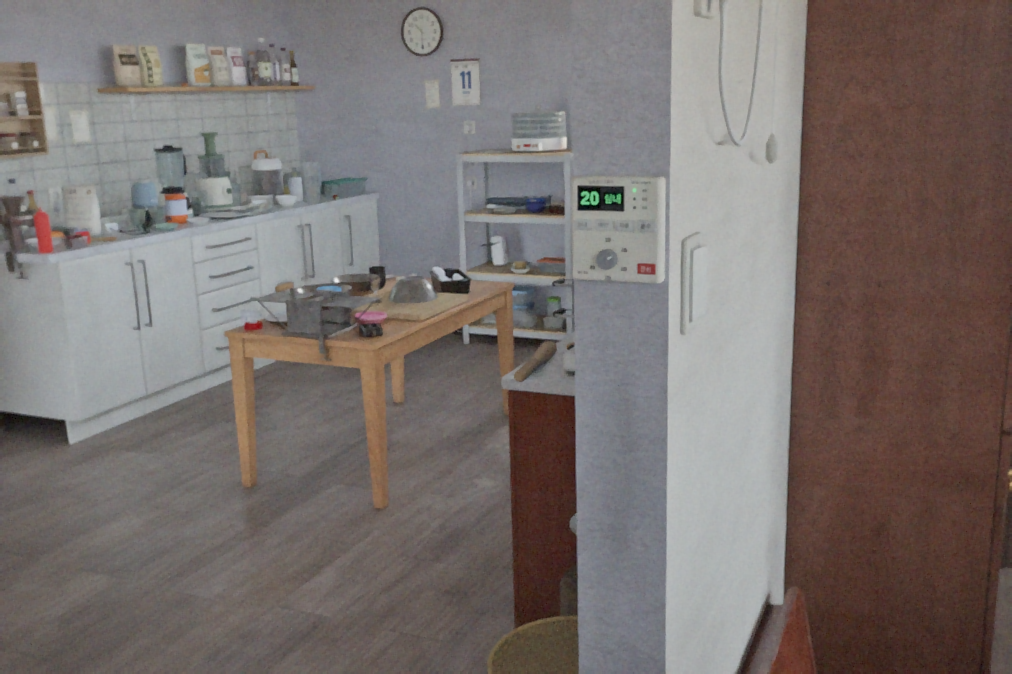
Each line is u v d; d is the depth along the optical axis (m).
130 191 5.354
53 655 2.771
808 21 1.974
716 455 1.511
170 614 2.969
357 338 3.599
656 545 1.282
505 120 6.018
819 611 2.236
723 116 1.392
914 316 2.017
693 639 1.455
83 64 5.022
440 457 4.173
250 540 3.445
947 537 2.088
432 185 6.315
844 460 2.138
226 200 5.598
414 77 6.199
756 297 1.715
